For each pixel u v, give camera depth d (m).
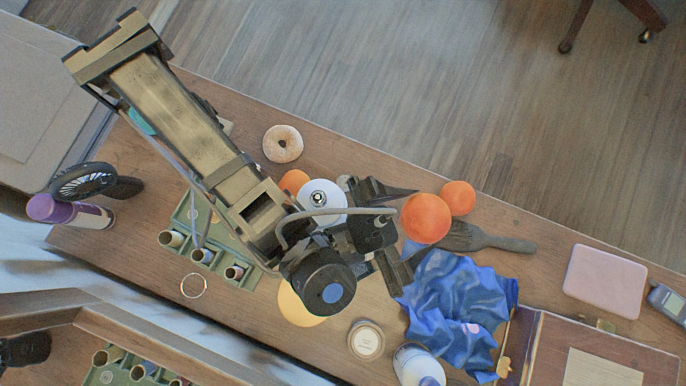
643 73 1.739
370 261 0.762
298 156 0.797
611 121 1.694
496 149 1.667
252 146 0.809
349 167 0.801
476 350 0.713
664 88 1.725
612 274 0.753
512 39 1.770
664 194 1.631
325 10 1.796
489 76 1.734
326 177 0.797
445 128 1.685
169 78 0.374
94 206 0.726
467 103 1.708
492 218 0.782
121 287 0.743
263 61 1.744
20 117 0.943
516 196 1.626
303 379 0.675
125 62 0.363
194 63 1.740
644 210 1.617
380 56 1.751
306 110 1.699
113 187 0.702
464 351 0.676
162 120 0.374
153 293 0.795
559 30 1.780
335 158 0.805
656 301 0.731
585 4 1.624
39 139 0.933
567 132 1.683
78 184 0.615
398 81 1.728
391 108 1.702
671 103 1.711
